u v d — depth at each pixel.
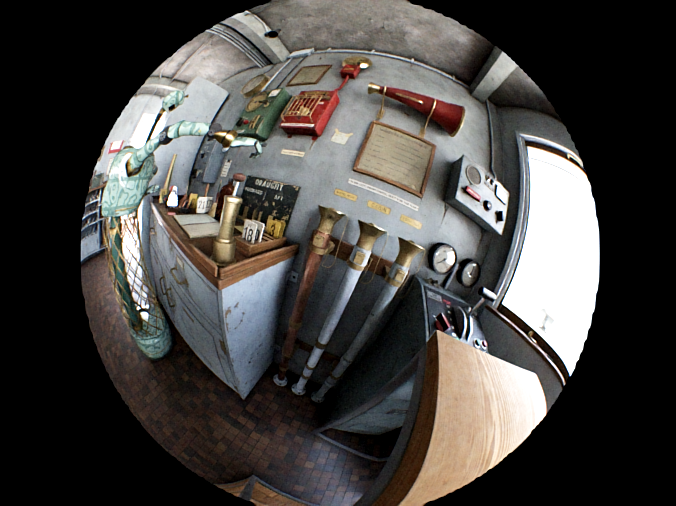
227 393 0.486
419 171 0.521
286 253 0.575
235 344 0.395
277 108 0.512
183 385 0.304
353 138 0.547
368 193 0.588
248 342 0.489
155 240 0.426
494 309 0.371
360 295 0.674
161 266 0.426
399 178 0.546
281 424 0.462
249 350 0.511
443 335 0.220
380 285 0.649
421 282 0.520
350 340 0.733
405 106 0.454
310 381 0.876
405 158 0.522
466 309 0.438
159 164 0.381
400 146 0.513
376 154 0.542
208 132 0.232
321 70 0.449
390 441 0.432
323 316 0.732
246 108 0.471
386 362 0.456
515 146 0.251
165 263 0.398
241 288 0.375
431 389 0.114
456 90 0.317
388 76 0.405
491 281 0.467
